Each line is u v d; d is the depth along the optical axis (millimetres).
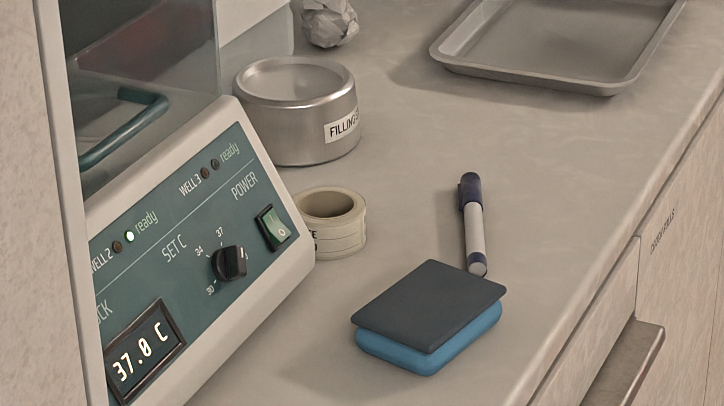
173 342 884
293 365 953
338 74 1226
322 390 929
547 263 1056
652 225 1285
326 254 1063
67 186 467
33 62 438
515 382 932
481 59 1368
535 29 1428
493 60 1365
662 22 1383
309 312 1007
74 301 487
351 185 1163
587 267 1050
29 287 459
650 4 1477
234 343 940
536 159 1195
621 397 1189
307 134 1179
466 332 952
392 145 1222
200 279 919
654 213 1286
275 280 978
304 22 1388
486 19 1442
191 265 915
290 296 1025
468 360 954
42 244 461
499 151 1209
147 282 881
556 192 1146
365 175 1177
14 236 447
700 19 1445
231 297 937
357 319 948
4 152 434
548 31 1423
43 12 438
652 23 1436
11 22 425
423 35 1423
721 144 1517
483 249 1051
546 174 1172
